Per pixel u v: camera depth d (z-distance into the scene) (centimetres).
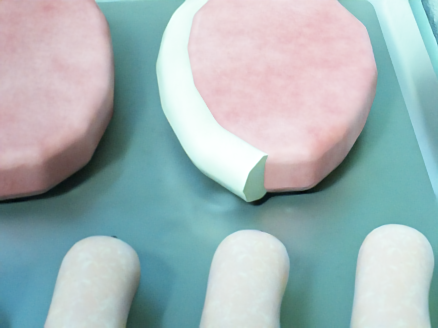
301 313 40.5
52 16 48.9
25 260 41.5
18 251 41.8
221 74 46.6
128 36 52.3
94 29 48.4
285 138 43.9
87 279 37.4
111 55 47.7
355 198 45.2
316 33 49.3
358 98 46.3
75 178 44.9
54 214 43.4
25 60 46.4
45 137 43.0
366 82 47.1
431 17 55.4
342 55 48.2
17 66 46.1
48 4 49.5
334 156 44.9
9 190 42.8
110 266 38.0
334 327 40.1
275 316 37.6
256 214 44.1
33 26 48.2
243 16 49.9
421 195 45.6
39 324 39.3
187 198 44.5
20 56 46.6
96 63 46.6
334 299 41.1
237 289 37.6
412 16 52.3
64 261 38.6
